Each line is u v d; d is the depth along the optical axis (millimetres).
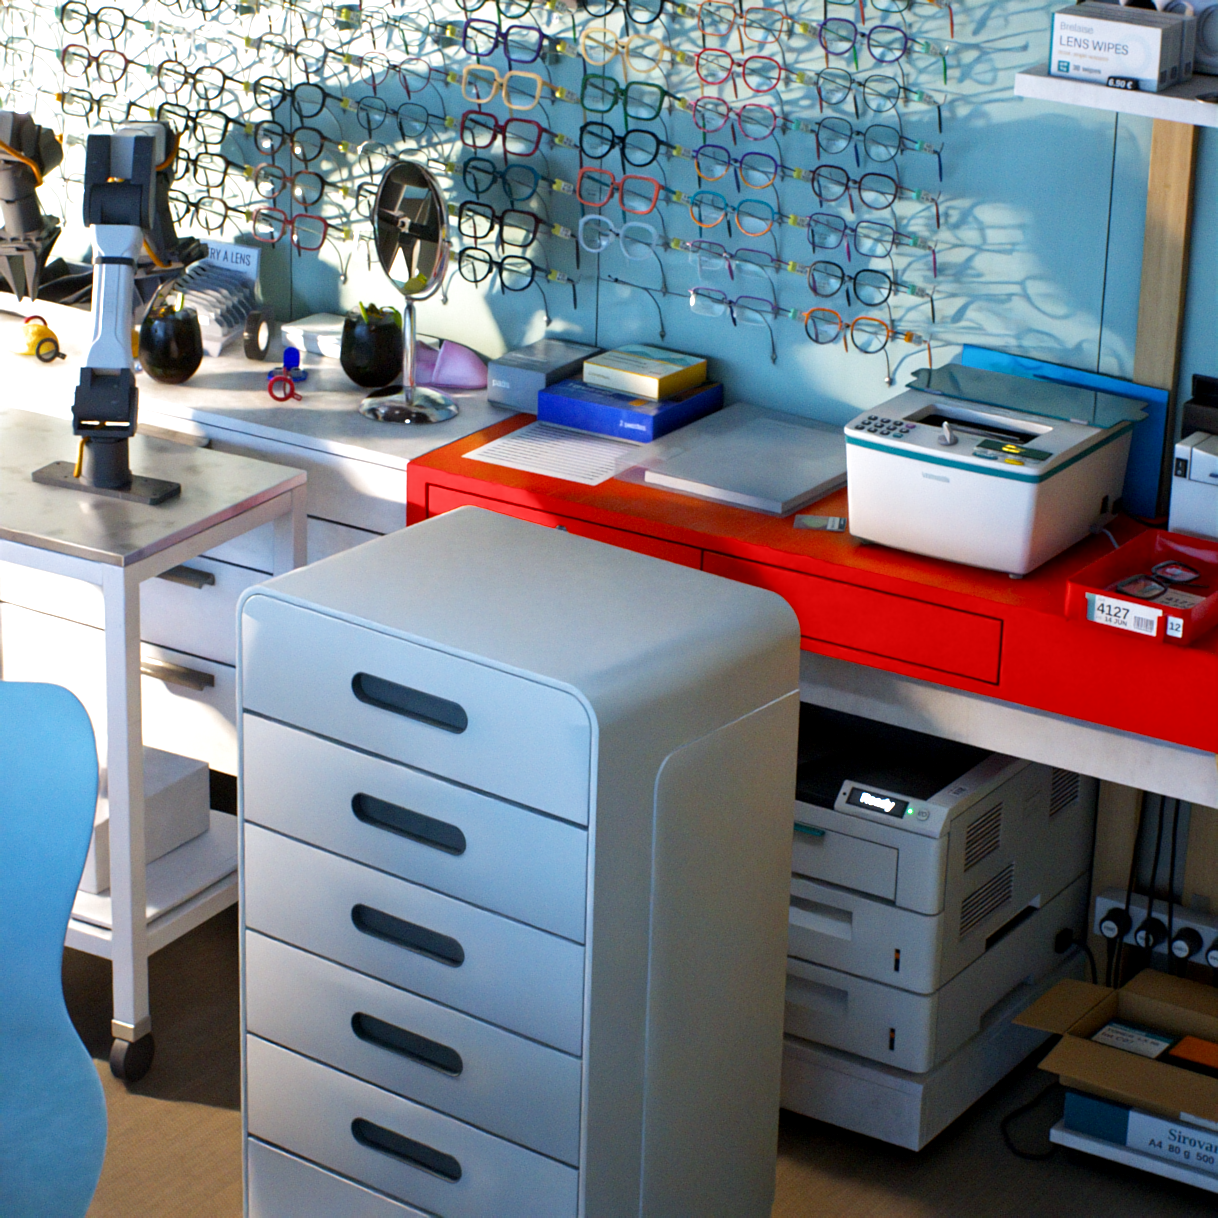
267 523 4969
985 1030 4695
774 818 4070
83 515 4610
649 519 4596
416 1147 4117
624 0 4754
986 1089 4734
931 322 4793
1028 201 4662
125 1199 4460
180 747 5182
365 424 4935
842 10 4730
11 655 5318
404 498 4823
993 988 4693
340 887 4059
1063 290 4672
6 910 3732
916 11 4671
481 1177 4043
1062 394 4604
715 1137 4136
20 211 5187
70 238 5589
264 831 4113
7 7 5345
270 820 4102
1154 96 4288
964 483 4402
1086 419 4507
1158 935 4777
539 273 5120
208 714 5133
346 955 4083
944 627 4399
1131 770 4362
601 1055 3907
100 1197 4463
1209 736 4241
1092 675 4305
